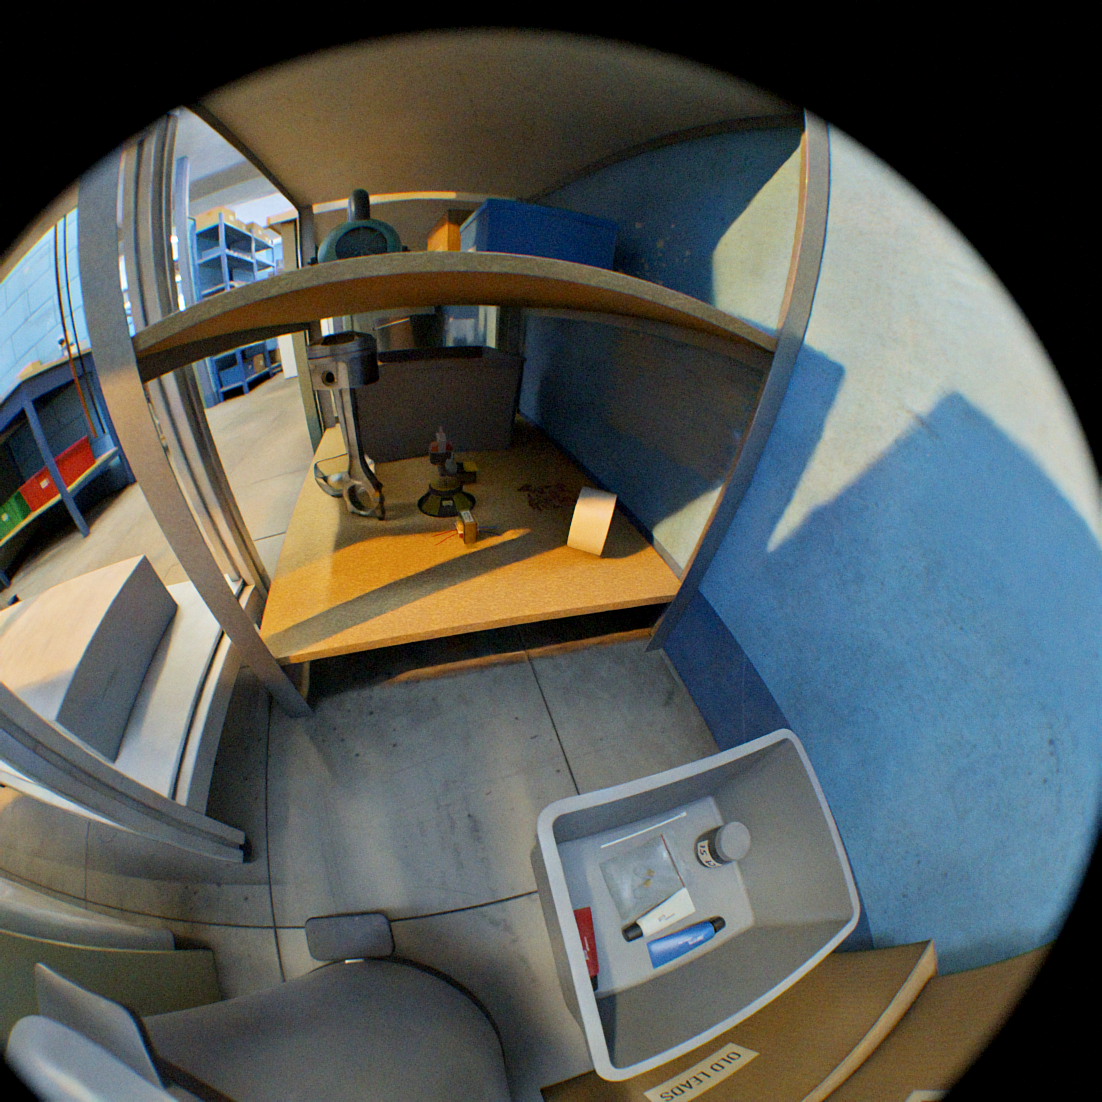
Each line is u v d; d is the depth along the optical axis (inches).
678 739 18.65
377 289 7.74
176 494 7.62
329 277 4.80
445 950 12.14
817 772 11.35
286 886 13.10
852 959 6.02
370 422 23.92
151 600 13.29
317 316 17.16
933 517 4.87
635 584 18.64
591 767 17.67
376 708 19.28
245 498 34.74
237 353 76.32
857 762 9.23
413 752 17.86
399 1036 4.87
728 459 13.53
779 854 11.32
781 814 11.59
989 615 3.36
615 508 23.71
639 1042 6.17
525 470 26.70
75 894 8.88
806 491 9.97
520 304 21.13
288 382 92.98
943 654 5.38
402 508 22.46
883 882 6.75
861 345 4.56
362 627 16.05
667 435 17.10
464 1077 4.22
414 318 32.28
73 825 11.59
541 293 10.12
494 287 9.02
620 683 20.87
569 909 8.23
